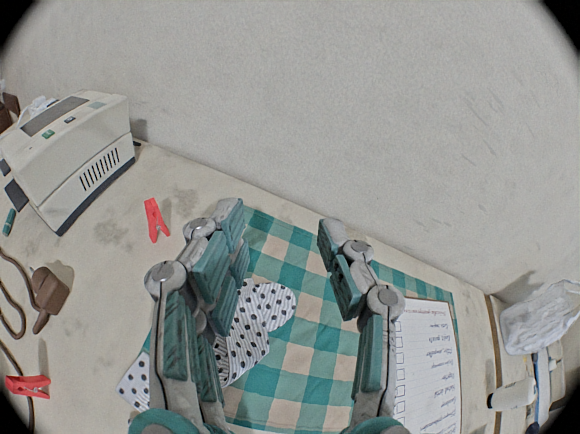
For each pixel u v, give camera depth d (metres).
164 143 0.348
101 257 0.185
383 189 0.315
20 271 0.101
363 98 0.226
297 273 0.275
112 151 0.221
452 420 0.156
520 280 0.364
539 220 0.226
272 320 0.218
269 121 0.281
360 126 0.254
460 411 0.167
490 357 0.268
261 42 0.199
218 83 0.250
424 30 0.137
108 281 0.174
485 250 0.335
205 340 0.064
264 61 0.218
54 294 0.110
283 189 0.367
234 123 0.294
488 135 0.191
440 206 0.303
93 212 0.211
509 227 0.273
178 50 0.214
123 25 0.169
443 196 0.288
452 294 0.359
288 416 0.152
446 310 0.313
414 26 0.138
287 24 0.177
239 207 0.101
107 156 0.215
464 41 0.123
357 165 0.298
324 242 0.102
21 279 0.101
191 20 0.178
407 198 0.313
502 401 0.143
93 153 0.185
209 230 0.079
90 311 0.143
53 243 0.156
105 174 0.224
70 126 0.130
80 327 0.126
